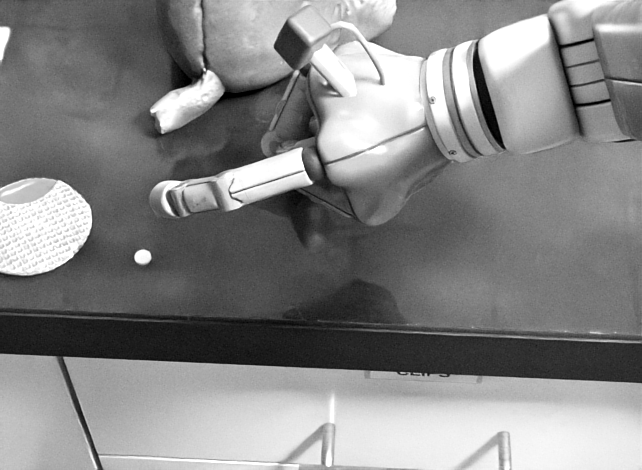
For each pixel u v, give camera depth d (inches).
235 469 34.41
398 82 22.15
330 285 27.34
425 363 27.24
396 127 22.11
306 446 32.94
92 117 30.84
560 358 26.73
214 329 26.53
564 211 28.77
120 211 28.78
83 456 34.26
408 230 28.39
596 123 20.87
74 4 33.74
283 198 29.04
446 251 27.98
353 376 29.60
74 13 33.49
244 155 29.97
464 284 27.36
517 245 28.10
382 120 22.14
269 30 28.45
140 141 30.28
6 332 27.14
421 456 33.05
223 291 27.23
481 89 21.60
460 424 31.37
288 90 23.68
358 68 22.21
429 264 27.73
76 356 27.86
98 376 30.32
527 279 27.45
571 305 26.97
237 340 26.86
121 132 30.49
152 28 33.08
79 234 27.47
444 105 21.80
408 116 22.06
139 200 29.00
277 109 23.91
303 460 33.67
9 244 27.29
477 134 21.83
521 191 29.19
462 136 21.97
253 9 28.08
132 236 28.28
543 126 21.24
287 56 20.71
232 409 31.39
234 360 27.60
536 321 26.69
